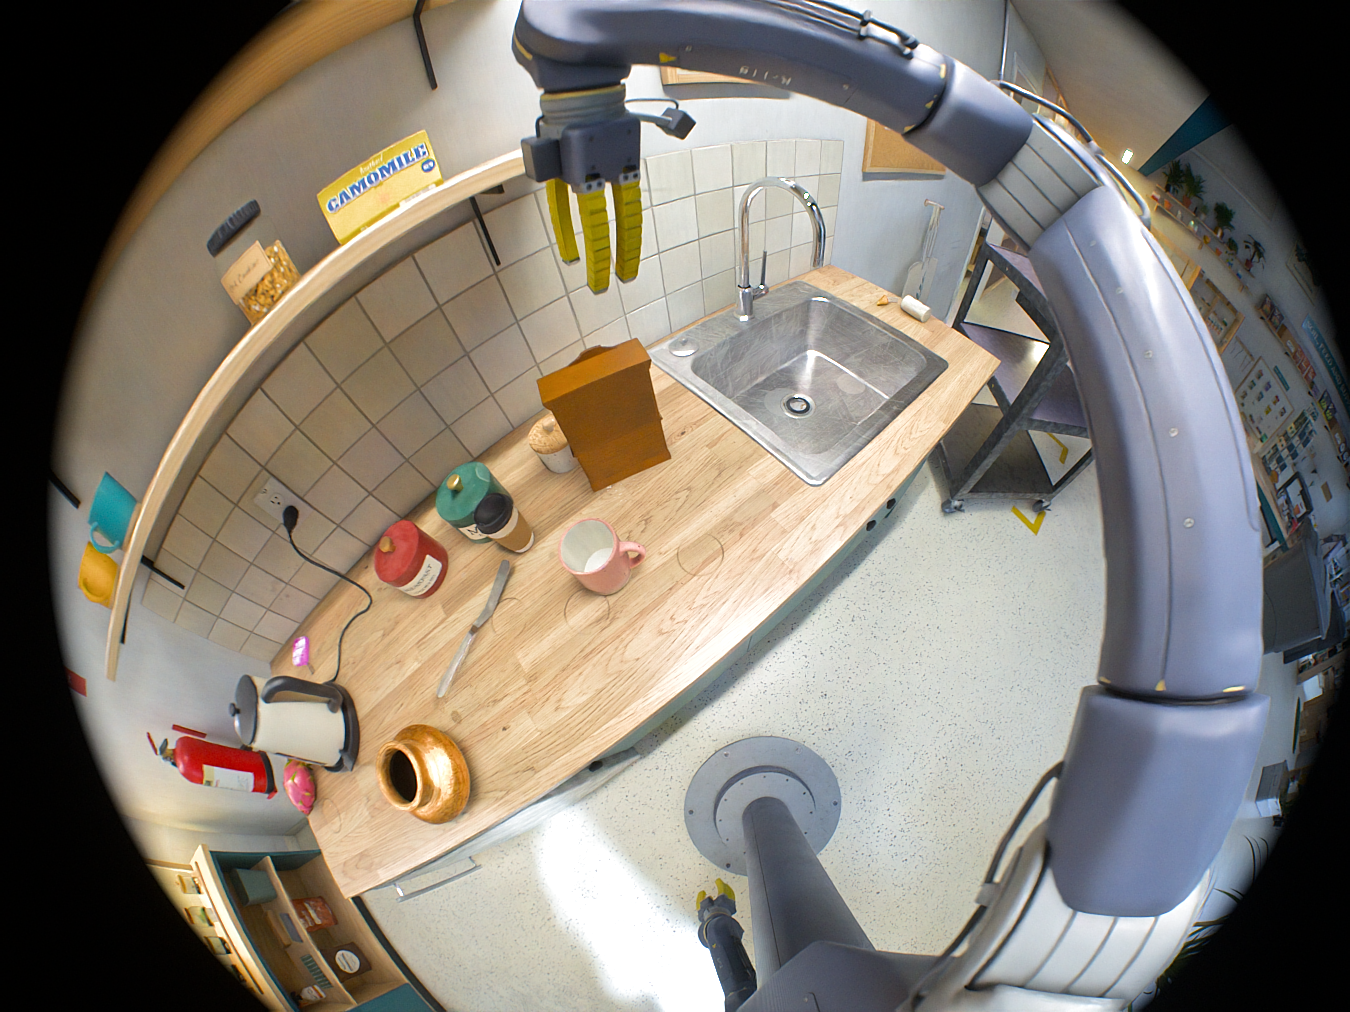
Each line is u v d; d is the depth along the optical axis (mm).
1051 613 1243
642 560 503
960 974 52
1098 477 120
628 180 205
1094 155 68
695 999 602
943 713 1133
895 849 899
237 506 297
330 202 159
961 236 1428
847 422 869
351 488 489
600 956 721
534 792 389
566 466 621
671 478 614
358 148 170
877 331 805
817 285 904
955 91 87
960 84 82
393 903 692
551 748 421
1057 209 110
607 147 172
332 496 463
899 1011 54
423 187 226
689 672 467
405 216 198
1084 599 1239
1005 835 105
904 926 704
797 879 397
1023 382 1036
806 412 890
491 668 476
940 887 769
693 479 610
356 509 519
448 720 435
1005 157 112
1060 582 1304
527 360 617
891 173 805
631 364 446
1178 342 57
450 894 799
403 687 457
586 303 615
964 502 1447
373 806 344
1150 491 79
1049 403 985
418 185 220
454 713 441
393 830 328
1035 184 109
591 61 110
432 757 339
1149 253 59
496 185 238
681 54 108
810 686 1249
